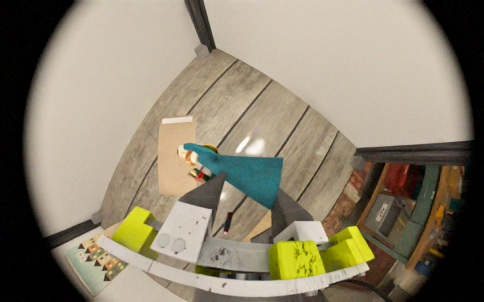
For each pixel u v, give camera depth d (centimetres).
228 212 30.3
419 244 26.5
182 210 5.1
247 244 5.4
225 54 35.8
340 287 87.2
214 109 33.6
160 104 33.5
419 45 5.5
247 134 33.1
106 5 7.3
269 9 15.5
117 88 19.6
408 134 15.2
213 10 21.0
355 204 100.6
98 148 21.7
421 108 10.2
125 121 26.8
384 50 9.7
